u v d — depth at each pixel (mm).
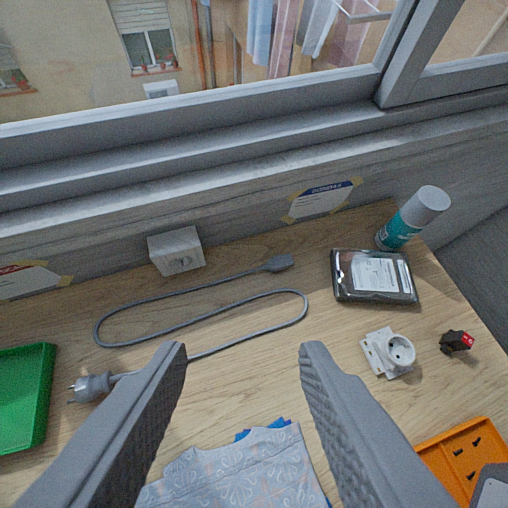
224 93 345
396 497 51
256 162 387
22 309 442
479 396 401
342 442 70
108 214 340
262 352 421
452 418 386
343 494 71
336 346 429
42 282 427
